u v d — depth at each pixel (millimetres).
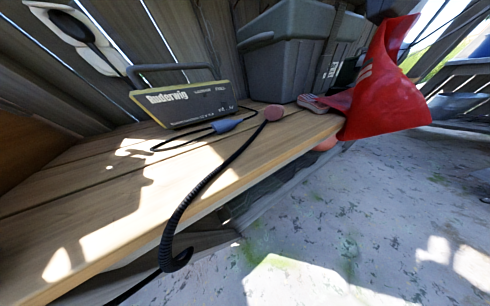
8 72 179
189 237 252
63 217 97
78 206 105
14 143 169
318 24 224
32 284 63
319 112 240
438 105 955
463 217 586
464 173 796
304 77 310
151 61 291
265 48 262
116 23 232
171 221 82
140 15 241
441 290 412
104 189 120
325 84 396
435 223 577
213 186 109
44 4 148
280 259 521
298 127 202
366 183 804
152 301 455
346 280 452
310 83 343
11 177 145
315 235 583
